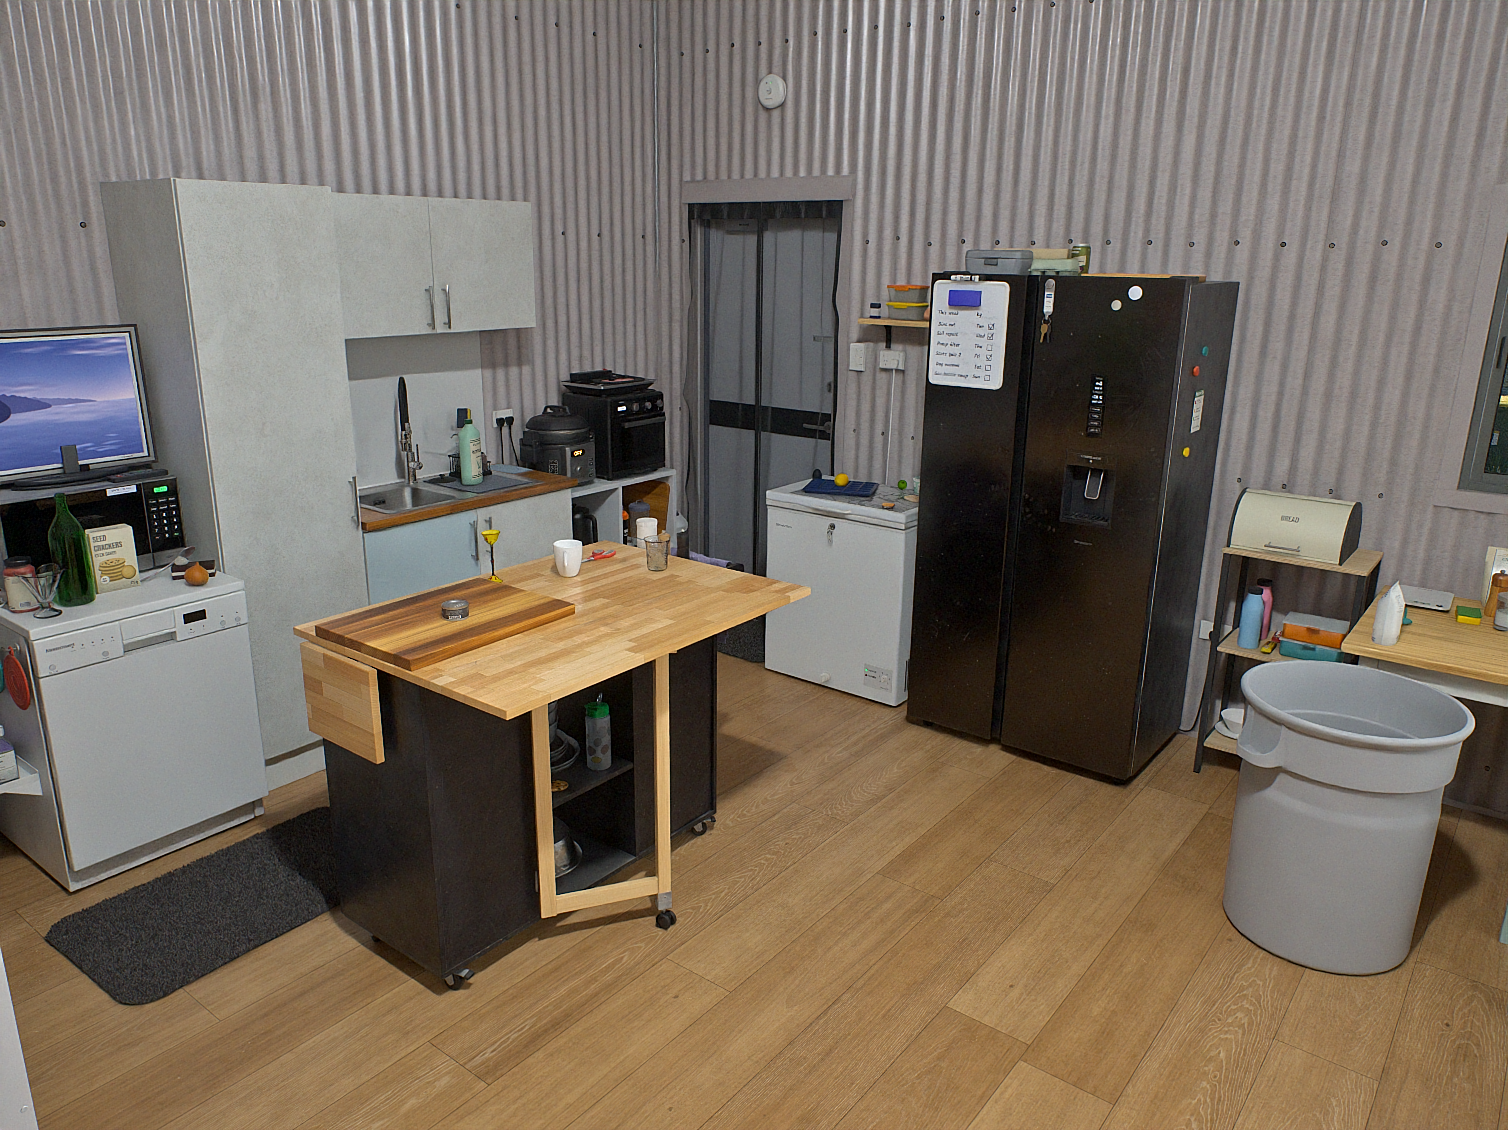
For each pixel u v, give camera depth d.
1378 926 2.837
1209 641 4.196
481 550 4.306
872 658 4.545
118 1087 2.472
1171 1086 2.504
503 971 2.879
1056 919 3.125
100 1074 2.510
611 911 3.143
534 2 4.656
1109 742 3.827
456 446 4.585
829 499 4.537
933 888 3.270
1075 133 4.106
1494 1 3.270
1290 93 3.649
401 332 4.050
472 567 4.286
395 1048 2.599
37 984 2.811
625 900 3.196
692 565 3.342
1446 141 3.415
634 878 3.308
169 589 3.268
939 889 3.266
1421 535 3.685
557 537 4.619
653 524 3.516
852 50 4.608
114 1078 2.498
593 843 3.326
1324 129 3.598
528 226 4.426
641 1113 2.412
